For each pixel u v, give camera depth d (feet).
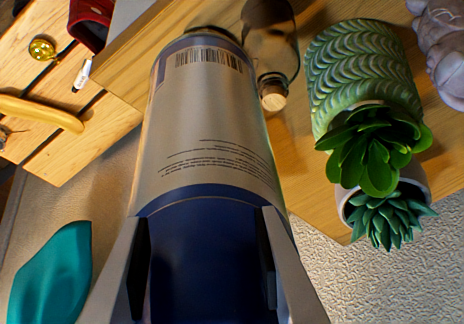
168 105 0.798
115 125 4.075
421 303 1.966
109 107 3.952
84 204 4.255
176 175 0.622
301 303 0.352
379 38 1.454
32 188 5.209
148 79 1.652
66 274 3.348
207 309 0.441
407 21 1.512
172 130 0.722
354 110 1.286
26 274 3.705
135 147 4.111
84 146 4.225
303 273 0.388
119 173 4.091
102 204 4.045
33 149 4.243
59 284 3.333
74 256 3.371
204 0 1.466
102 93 3.918
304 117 1.763
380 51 1.418
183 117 0.743
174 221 0.547
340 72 1.398
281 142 1.840
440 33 1.316
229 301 0.450
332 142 1.395
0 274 4.778
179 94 0.813
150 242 0.519
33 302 3.478
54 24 3.458
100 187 4.200
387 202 1.705
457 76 1.253
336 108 1.367
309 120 1.772
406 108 1.365
